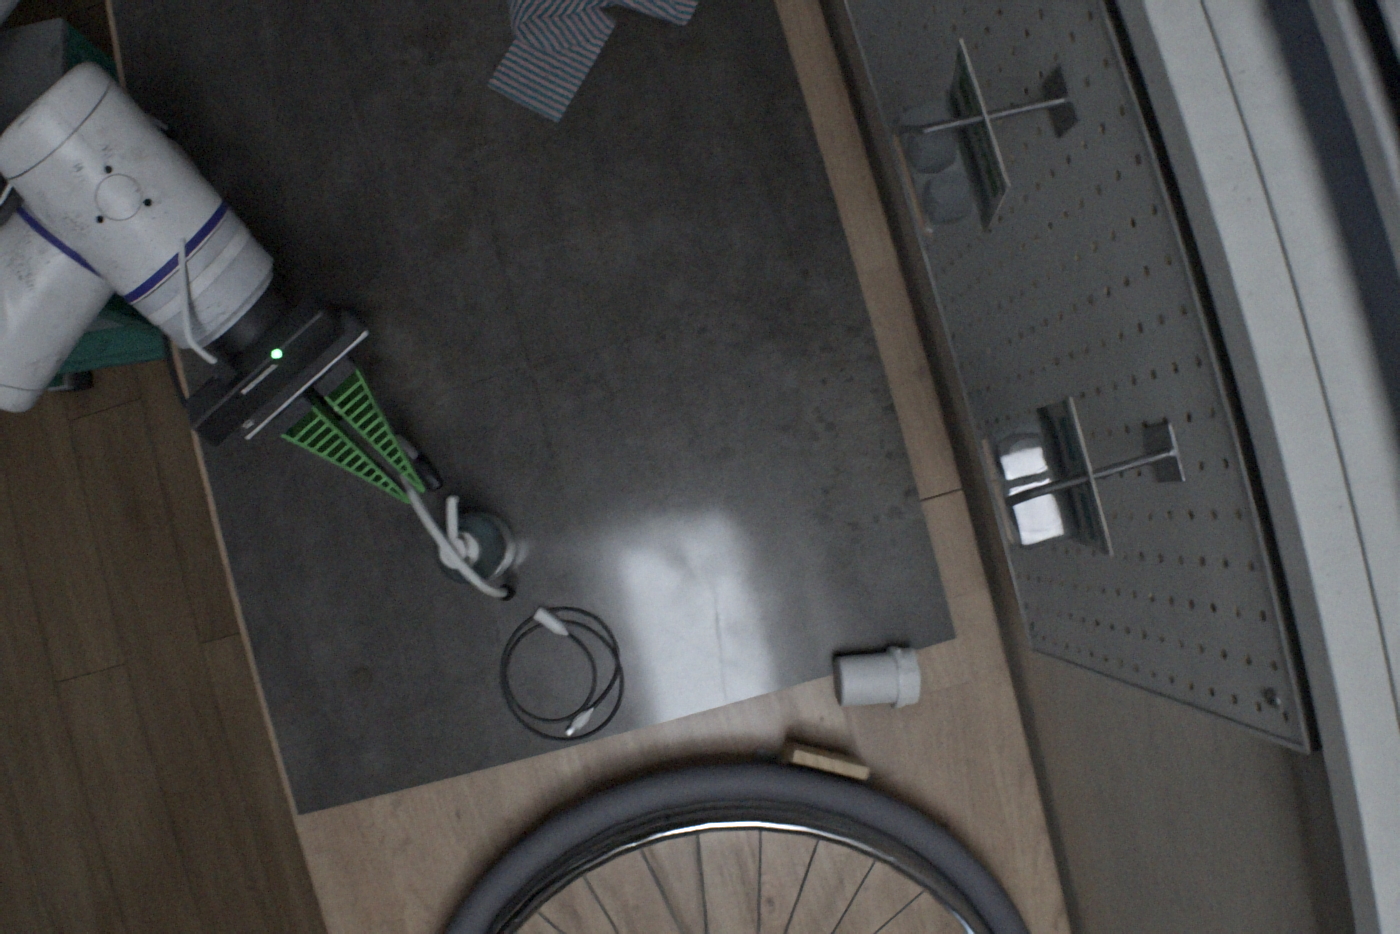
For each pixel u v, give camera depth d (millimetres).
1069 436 593
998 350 807
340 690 1032
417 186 1044
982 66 677
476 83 1047
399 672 1033
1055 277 663
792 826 922
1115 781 844
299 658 1033
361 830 1032
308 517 1036
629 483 1037
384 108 1046
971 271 818
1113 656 730
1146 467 606
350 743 1031
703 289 1041
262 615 1034
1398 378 448
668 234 1043
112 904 1882
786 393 1039
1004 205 712
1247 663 539
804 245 1042
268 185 1045
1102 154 553
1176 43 452
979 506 1043
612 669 1033
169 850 1885
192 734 1890
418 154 1045
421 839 1032
